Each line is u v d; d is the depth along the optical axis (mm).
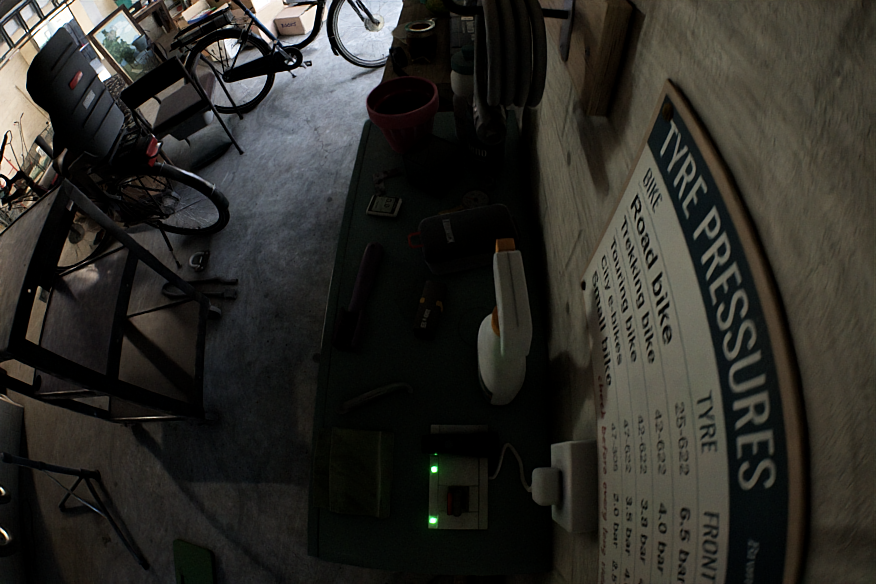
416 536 433
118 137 1047
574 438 363
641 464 184
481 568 404
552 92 412
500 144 631
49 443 1313
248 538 1143
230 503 1213
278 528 1167
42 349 551
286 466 1285
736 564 78
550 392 505
